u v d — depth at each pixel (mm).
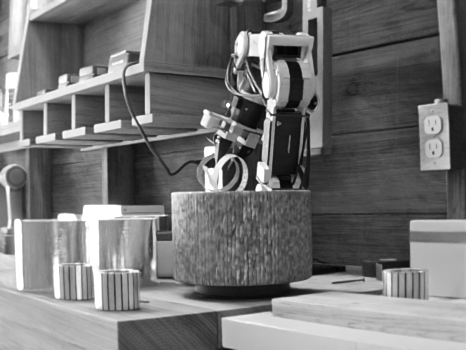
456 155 1216
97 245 1147
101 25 2226
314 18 1433
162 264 1263
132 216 1385
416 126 1441
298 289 1077
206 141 1980
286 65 1281
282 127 1317
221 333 888
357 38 1558
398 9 1467
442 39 1274
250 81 1466
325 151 1397
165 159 2137
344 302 786
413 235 964
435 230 936
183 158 2065
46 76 2241
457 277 906
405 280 819
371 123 1527
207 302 958
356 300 798
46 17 2185
